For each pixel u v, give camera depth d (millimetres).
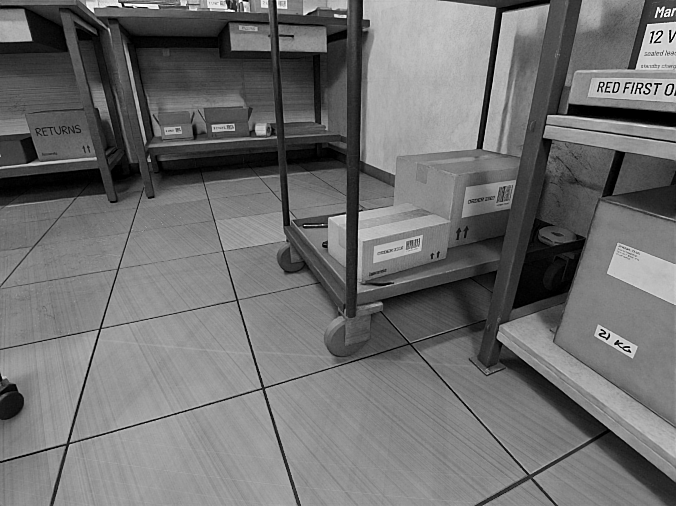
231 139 2098
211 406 647
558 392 668
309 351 782
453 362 748
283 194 1028
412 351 780
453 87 1436
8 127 2002
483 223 957
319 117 2639
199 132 2427
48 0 1340
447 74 1454
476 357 752
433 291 1004
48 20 1612
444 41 1434
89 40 1967
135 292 1004
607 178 859
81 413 627
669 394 457
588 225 1021
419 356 766
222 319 891
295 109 2616
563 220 1093
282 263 1077
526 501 490
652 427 458
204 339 820
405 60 1701
